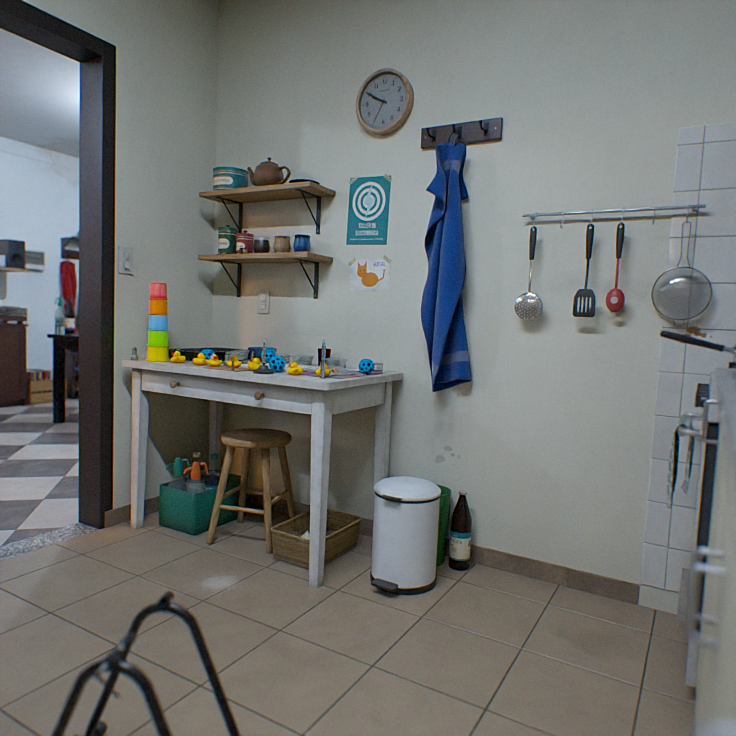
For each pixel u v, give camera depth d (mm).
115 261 2563
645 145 2018
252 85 2876
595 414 2144
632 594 2105
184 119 2828
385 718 1446
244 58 2893
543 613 2009
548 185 2189
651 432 2053
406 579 2096
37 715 1404
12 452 3883
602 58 2074
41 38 2298
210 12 2916
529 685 1603
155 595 2019
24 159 5877
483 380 2354
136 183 2624
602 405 2131
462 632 1863
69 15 2300
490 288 2321
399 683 1587
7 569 2169
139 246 2663
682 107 1957
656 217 2012
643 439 2067
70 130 5377
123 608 1922
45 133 5504
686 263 1970
